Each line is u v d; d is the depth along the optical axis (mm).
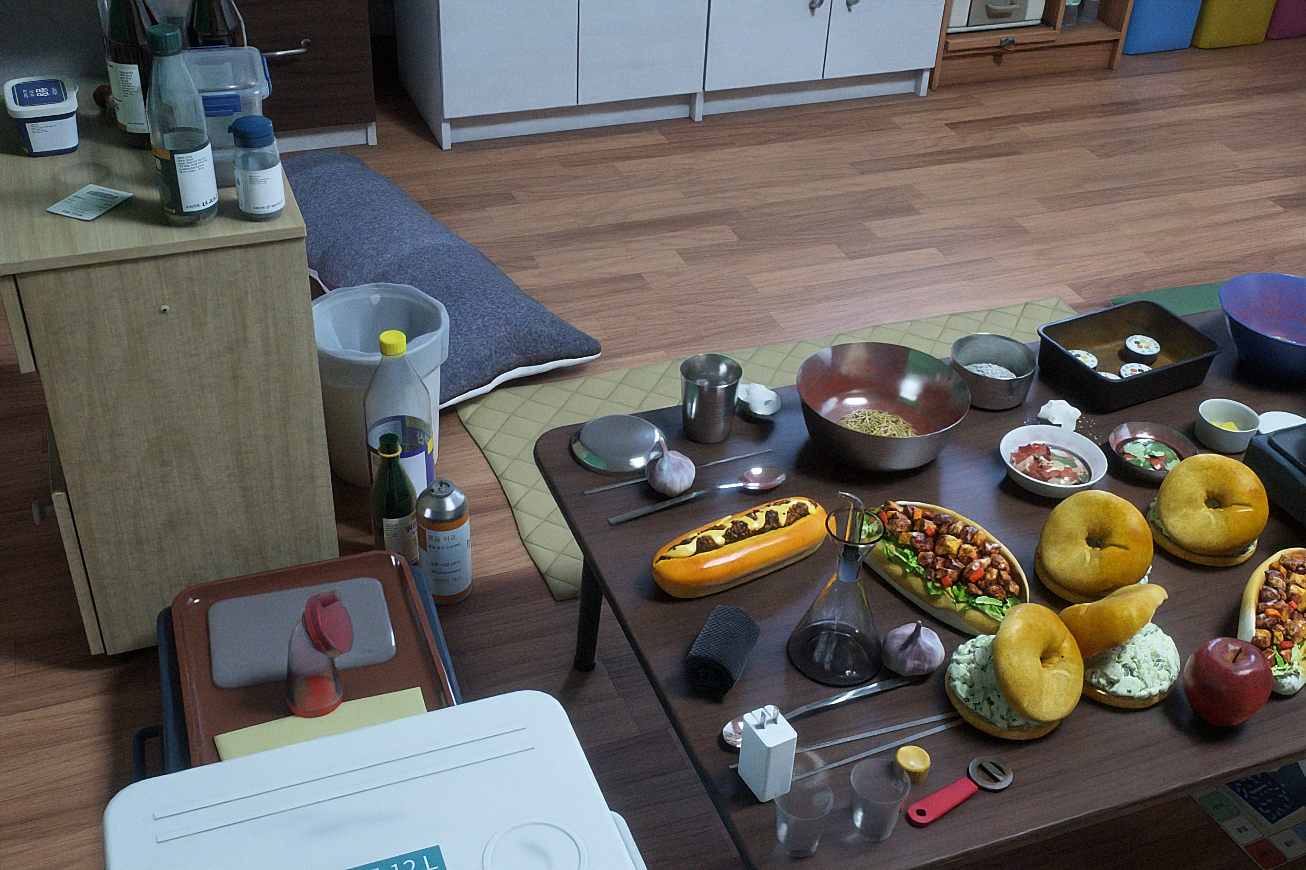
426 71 3106
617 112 3224
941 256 2783
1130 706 1333
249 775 1222
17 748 1669
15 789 1620
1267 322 1903
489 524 2046
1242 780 1694
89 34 3091
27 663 1782
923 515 1477
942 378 1688
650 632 1399
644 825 1617
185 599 1687
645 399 2322
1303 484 1548
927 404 1707
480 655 1828
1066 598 1455
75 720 1709
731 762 1267
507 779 1231
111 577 1695
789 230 2846
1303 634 1371
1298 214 3009
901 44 3338
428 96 3132
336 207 2573
